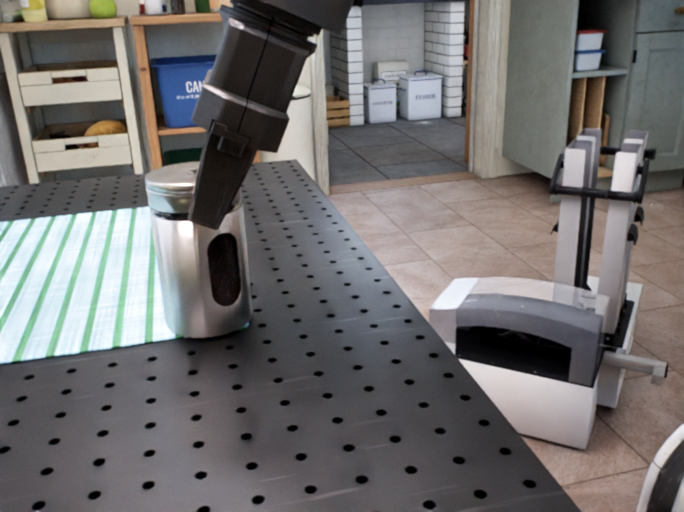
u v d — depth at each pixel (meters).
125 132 2.565
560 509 0.304
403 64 5.126
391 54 5.247
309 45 0.415
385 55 5.238
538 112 3.008
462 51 4.845
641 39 2.755
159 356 0.446
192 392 0.405
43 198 0.810
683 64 2.856
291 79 0.400
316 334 0.466
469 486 0.320
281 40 0.392
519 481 0.322
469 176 3.470
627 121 2.876
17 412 0.391
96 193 0.822
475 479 0.324
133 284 0.555
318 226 0.677
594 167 1.598
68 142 2.496
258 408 0.386
